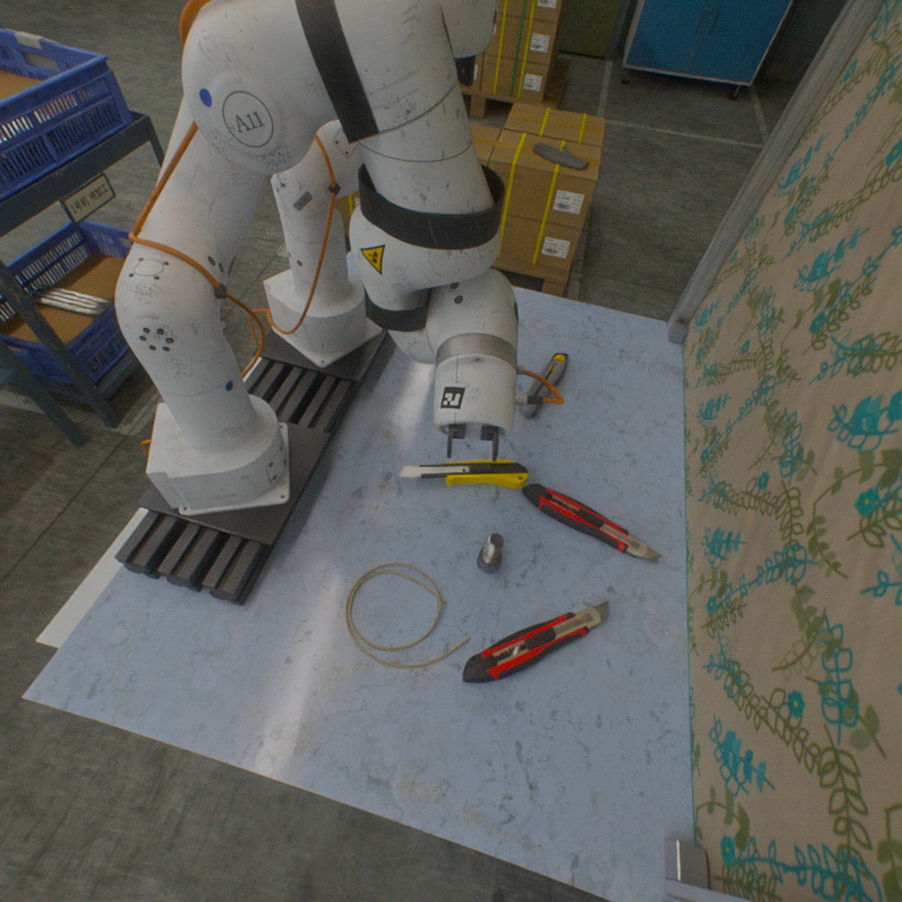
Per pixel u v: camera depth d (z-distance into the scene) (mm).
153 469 538
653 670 573
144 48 3392
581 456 749
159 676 531
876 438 387
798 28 3791
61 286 1695
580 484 719
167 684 527
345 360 765
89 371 1480
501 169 1805
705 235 2564
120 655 540
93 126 1324
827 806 346
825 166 586
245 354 1811
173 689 525
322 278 681
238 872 981
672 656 584
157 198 413
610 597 621
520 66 2993
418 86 294
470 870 1006
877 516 365
